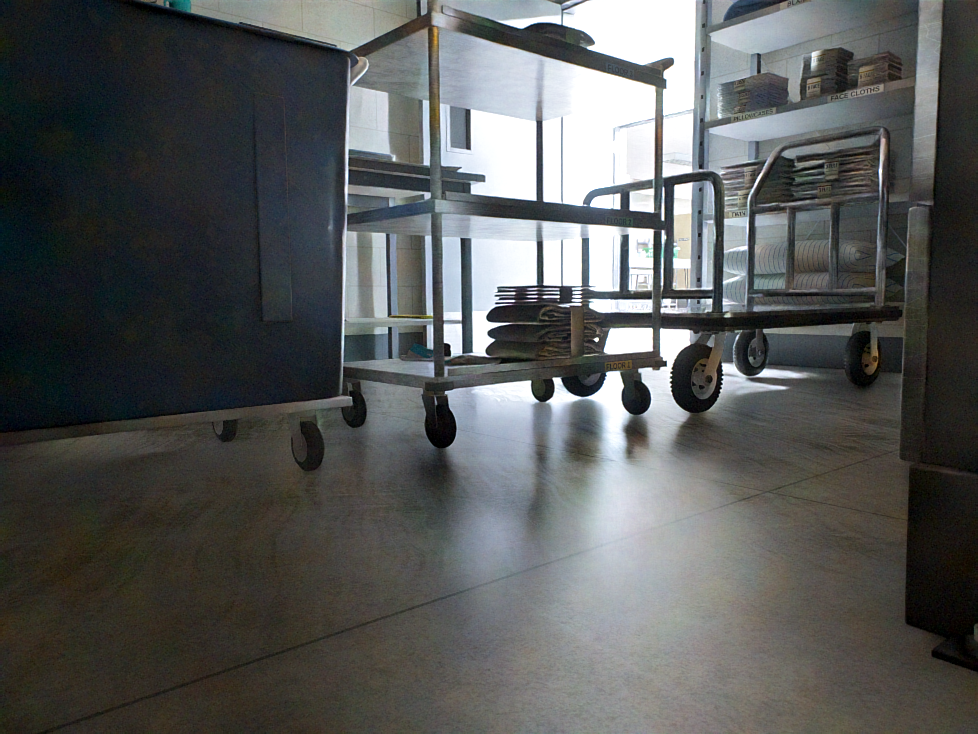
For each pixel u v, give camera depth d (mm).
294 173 1395
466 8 4178
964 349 736
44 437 1171
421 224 1871
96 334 1208
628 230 2108
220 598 881
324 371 1474
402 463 1582
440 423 1707
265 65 1341
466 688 672
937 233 747
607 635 773
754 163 3289
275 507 1260
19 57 1109
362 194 3874
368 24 3948
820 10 3098
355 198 3853
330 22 3809
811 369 3459
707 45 3359
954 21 726
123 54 1195
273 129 1357
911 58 3166
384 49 1735
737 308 2698
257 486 1403
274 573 958
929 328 758
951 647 729
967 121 723
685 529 1119
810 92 3067
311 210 1423
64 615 842
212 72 1284
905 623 800
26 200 1131
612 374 3329
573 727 611
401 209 1710
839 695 658
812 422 2039
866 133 2864
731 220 3404
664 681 682
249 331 1369
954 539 754
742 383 2943
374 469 1530
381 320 3379
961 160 728
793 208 2999
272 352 1401
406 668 709
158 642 772
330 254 1458
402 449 1728
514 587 902
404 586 909
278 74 1358
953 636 752
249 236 1352
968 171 724
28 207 1133
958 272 736
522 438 1847
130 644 768
